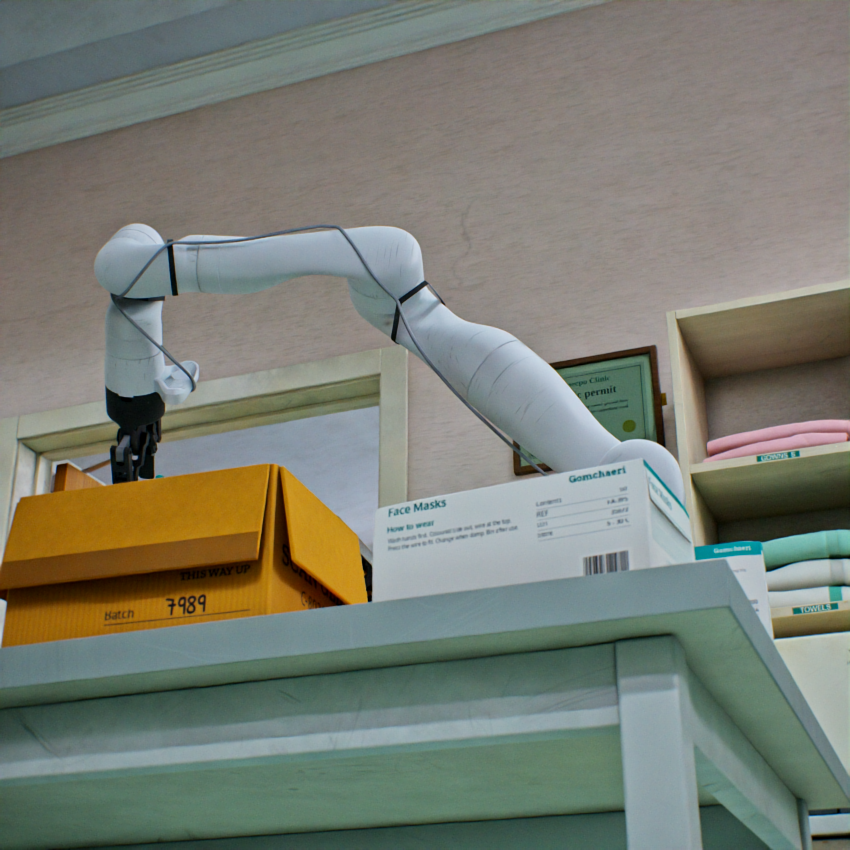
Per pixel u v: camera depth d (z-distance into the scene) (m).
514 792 1.275
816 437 2.782
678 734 0.788
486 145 3.762
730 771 0.968
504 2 3.884
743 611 0.813
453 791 1.269
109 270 1.652
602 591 0.795
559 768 1.176
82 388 3.932
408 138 3.869
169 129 4.219
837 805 1.350
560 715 0.823
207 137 4.148
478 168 3.740
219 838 1.512
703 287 3.354
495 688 0.844
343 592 1.084
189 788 1.246
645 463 0.864
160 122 4.245
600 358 3.355
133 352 1.723
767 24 3.591
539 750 1.109
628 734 0.798
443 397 3.493
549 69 3.788
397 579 0.907
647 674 0.808
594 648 0.832
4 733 0.958
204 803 1.316
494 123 3.782
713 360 3.161
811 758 1.145
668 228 3.455
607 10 3.798
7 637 1.041
